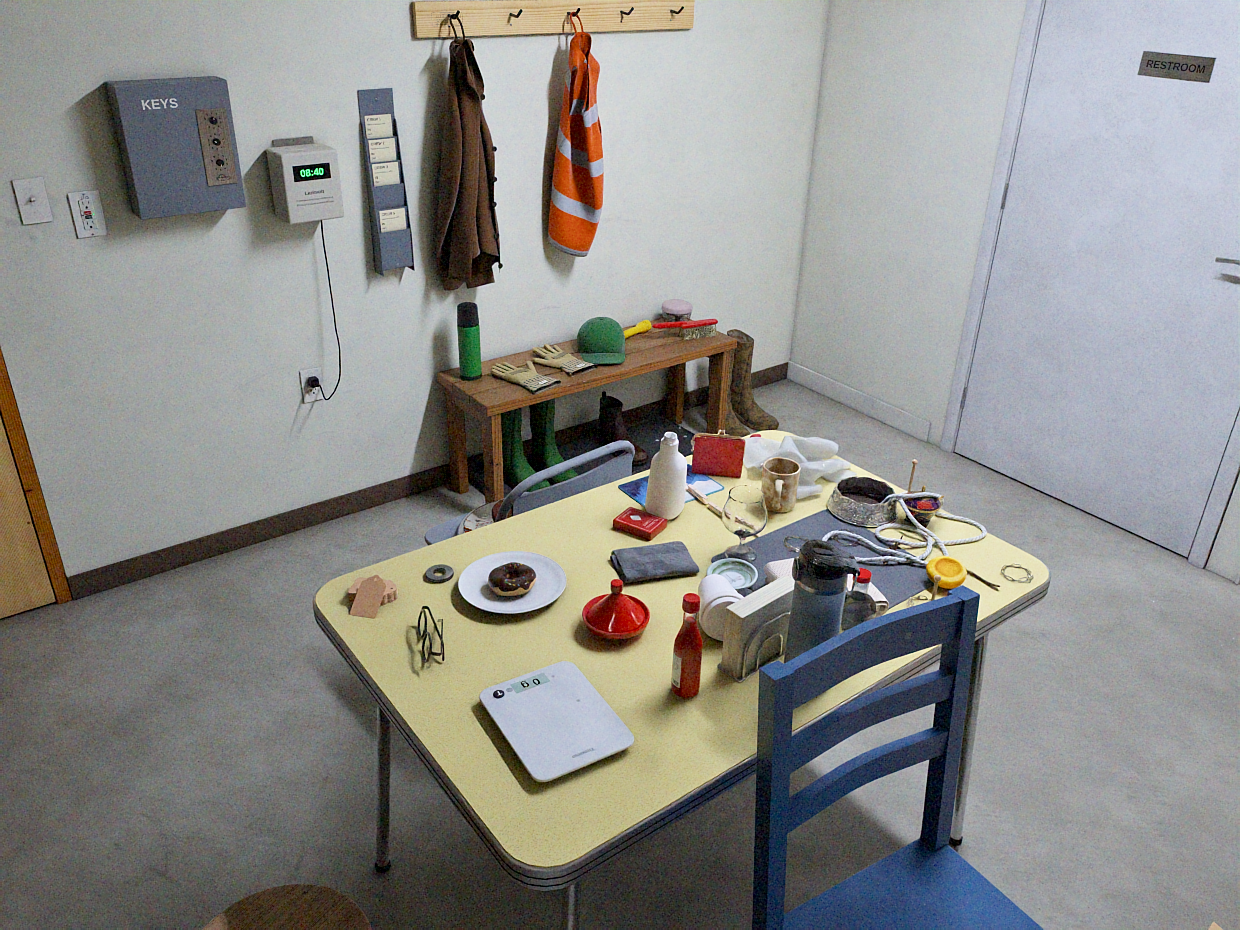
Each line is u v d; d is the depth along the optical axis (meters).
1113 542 3.432
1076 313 3.432
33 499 2.814
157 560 3.108
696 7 3.548
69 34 2.444
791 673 1.333
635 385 4.091
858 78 3.904
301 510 3.352
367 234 3.121
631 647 1.683
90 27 2.465
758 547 1.969
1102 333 3.375
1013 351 3.670
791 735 1.375
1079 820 2.326
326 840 2.224
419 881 2.133
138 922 2.029
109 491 2.940
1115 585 3.198
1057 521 3.551
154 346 2.857
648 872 2.168
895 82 3.772
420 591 1.813
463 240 3.148
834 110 4.040
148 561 3.091
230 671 2.725
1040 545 3.404
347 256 3.109
